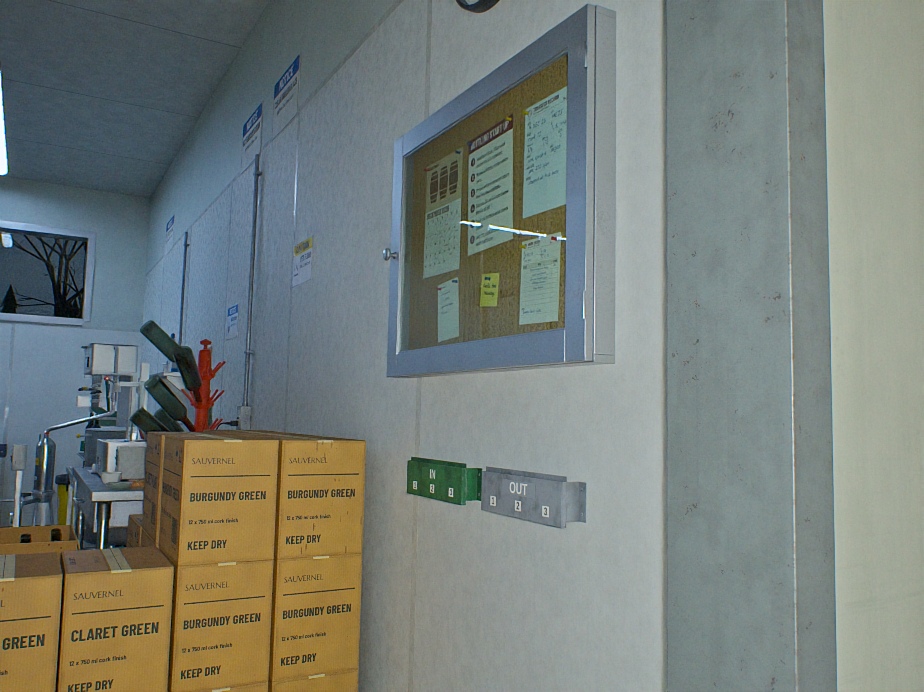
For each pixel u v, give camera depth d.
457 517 1.864
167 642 1.918
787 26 0.797
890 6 0.916
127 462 3.282
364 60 2.620
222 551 1.996
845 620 0.797
